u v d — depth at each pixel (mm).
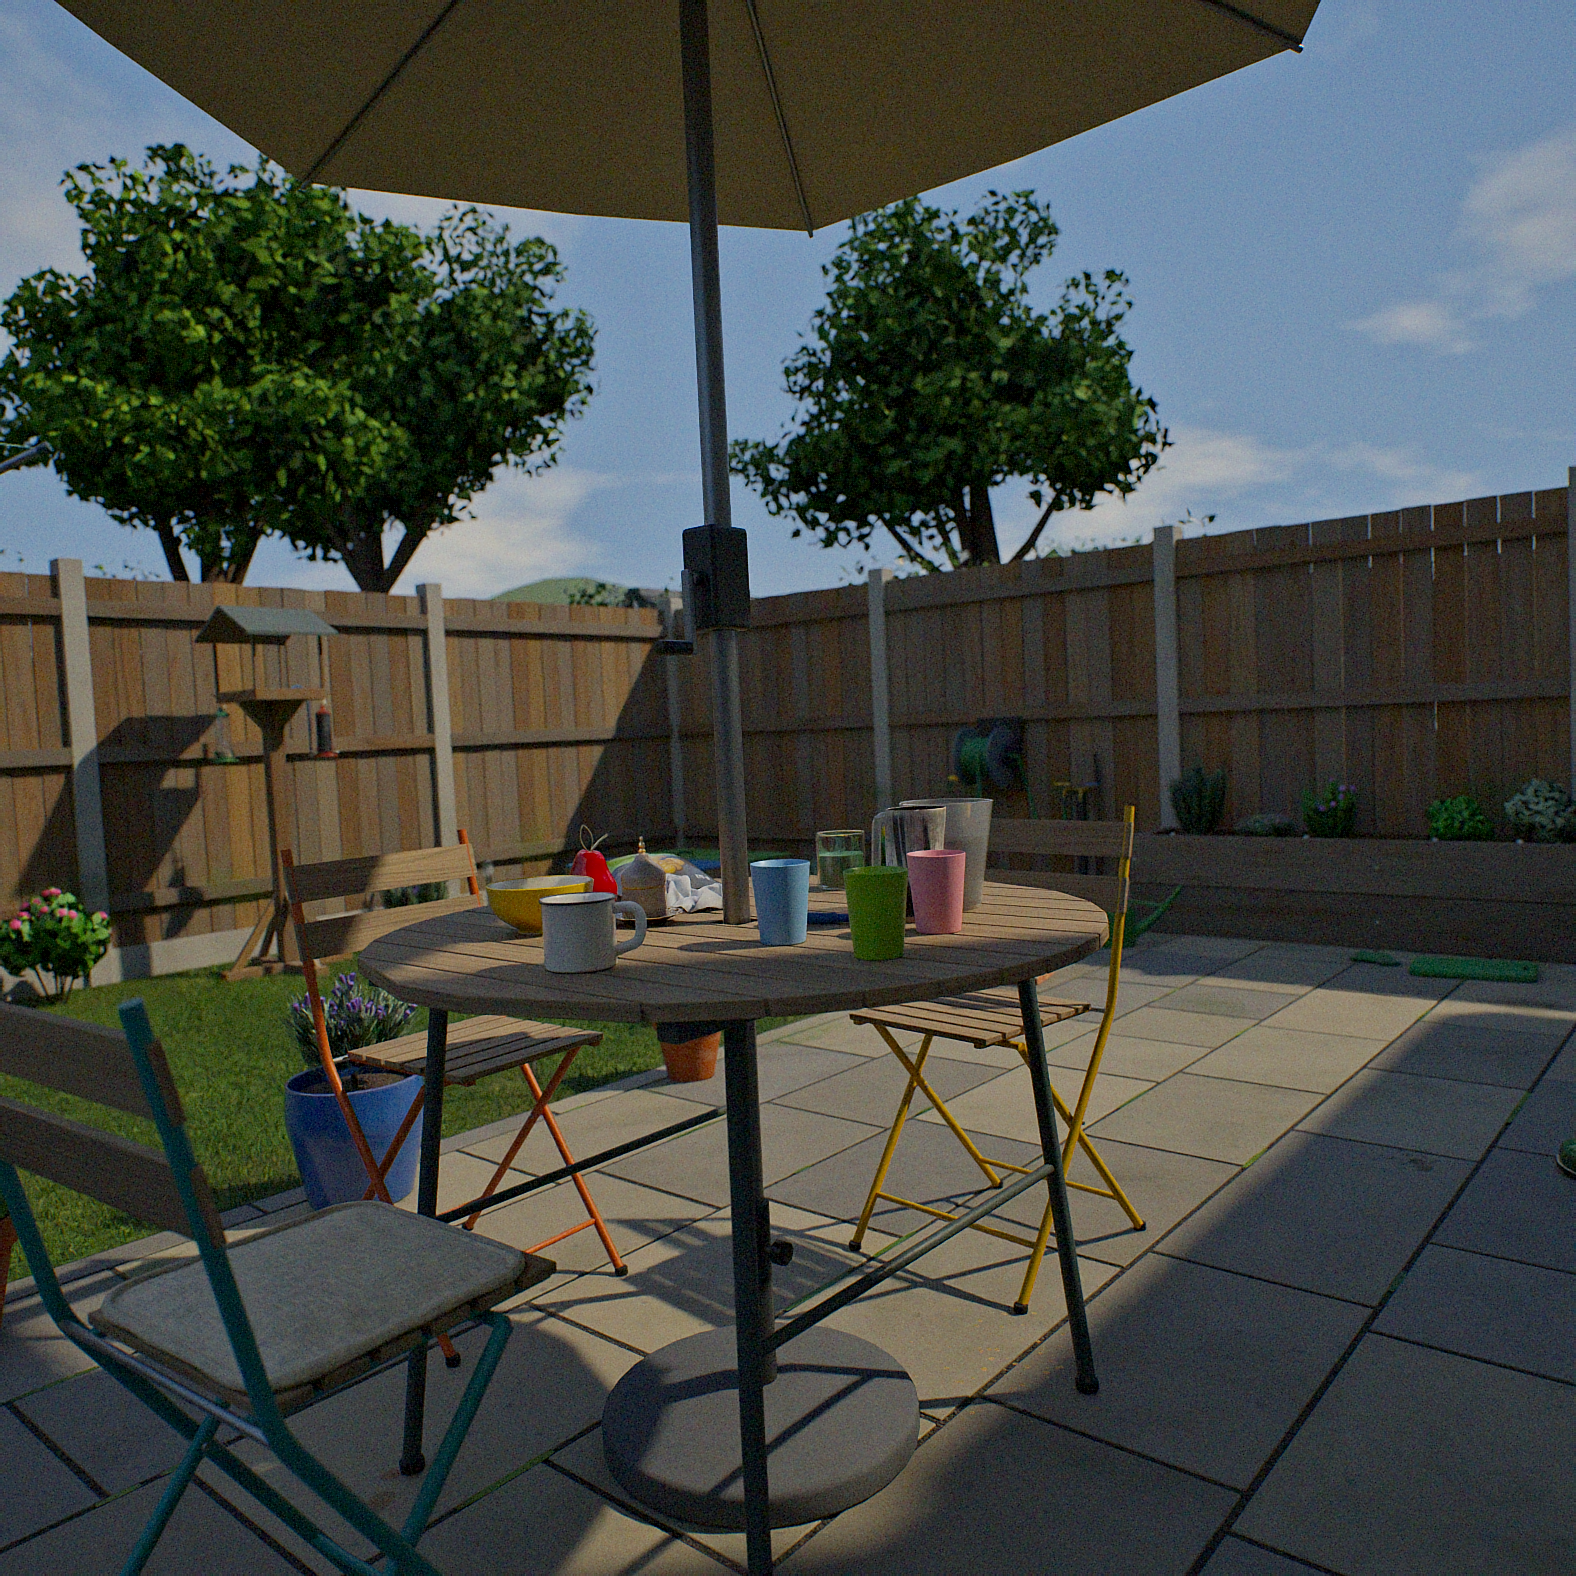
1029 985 1739
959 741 6273
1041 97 2141
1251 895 5179
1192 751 5769
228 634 5492
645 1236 2415
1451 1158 2623
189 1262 1234
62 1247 2487
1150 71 2053
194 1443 1258
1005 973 1293
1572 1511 1468
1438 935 4718
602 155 2311
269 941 5624
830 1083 3394
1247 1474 1574
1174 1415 1715
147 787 5504
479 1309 1157
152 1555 1509
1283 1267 2152
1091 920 1559
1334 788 5157
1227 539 5600
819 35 2077
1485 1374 1777
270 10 1831
